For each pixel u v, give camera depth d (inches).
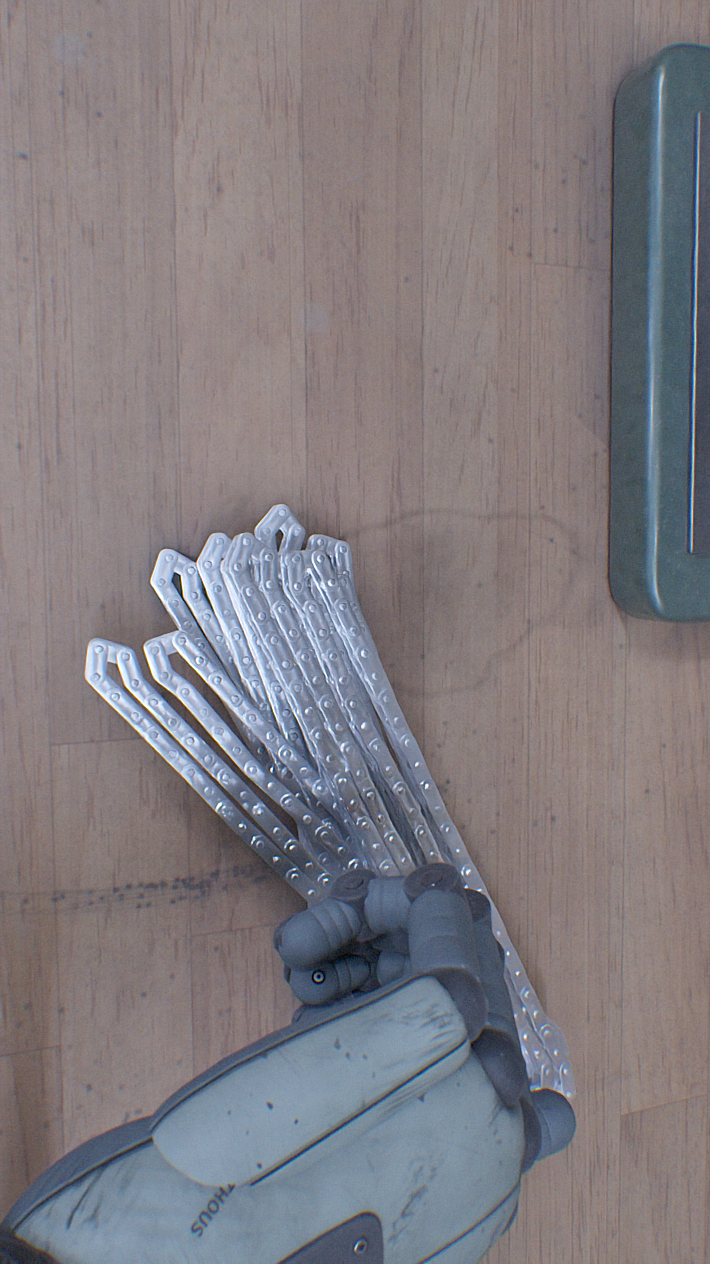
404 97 13.29
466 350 13.85
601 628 14.94
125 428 12.33
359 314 13.28
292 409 13.05
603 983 15.40
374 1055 7.44
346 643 12.22
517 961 13.01
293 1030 7.60
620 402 14.34
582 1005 15.29
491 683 14.35
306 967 9.92
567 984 15.17
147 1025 12.95
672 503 13.90
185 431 12.59
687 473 13.95
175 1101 7.21
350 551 12.99
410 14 13.24
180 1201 6.73
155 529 12.55
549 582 14.57
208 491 12.74
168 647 11.59
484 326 13.92
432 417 13.75
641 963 15.62
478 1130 7.85
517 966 13.01
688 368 13.84
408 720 13.94
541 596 14.54
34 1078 12.50
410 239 13.46
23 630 12.08
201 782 11.82
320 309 13.09
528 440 14.29
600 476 14.75
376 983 10.73
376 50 13.11
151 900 12.86
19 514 11.97
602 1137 15.59
